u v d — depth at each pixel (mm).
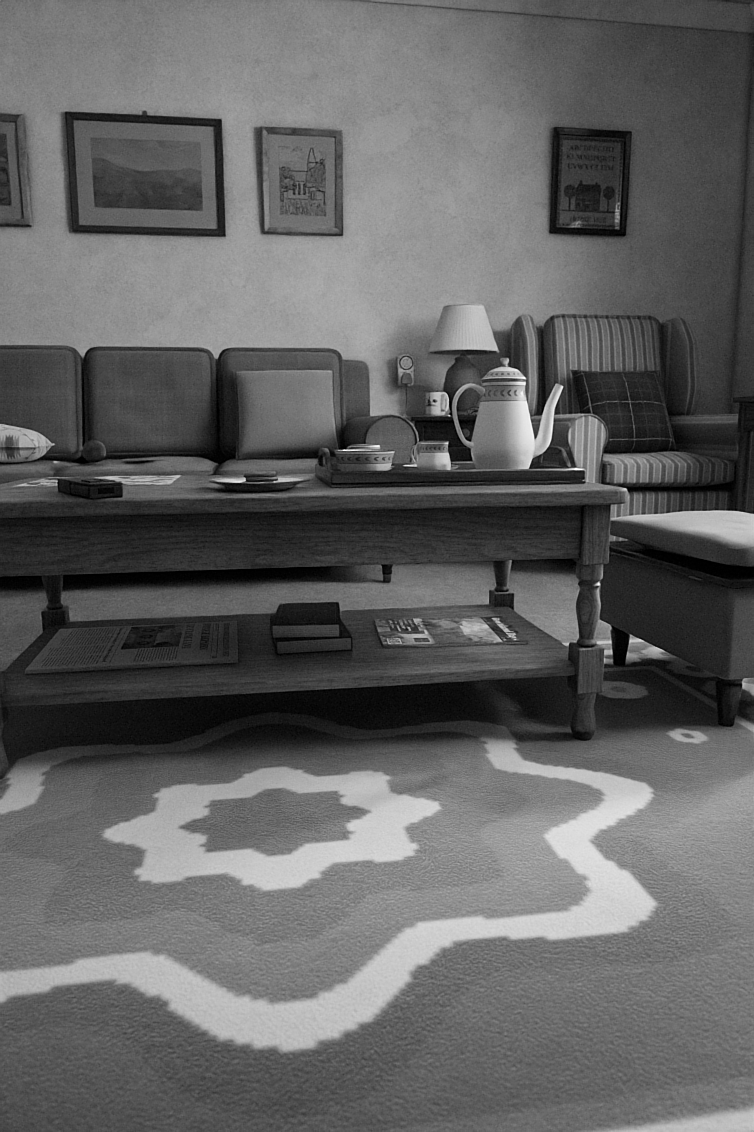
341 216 3421
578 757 1350
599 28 3482
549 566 3228
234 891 964
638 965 826
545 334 3456
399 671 1368
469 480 1402
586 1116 644
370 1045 721
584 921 901
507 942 866
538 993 787
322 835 1096
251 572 3129
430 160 3463
